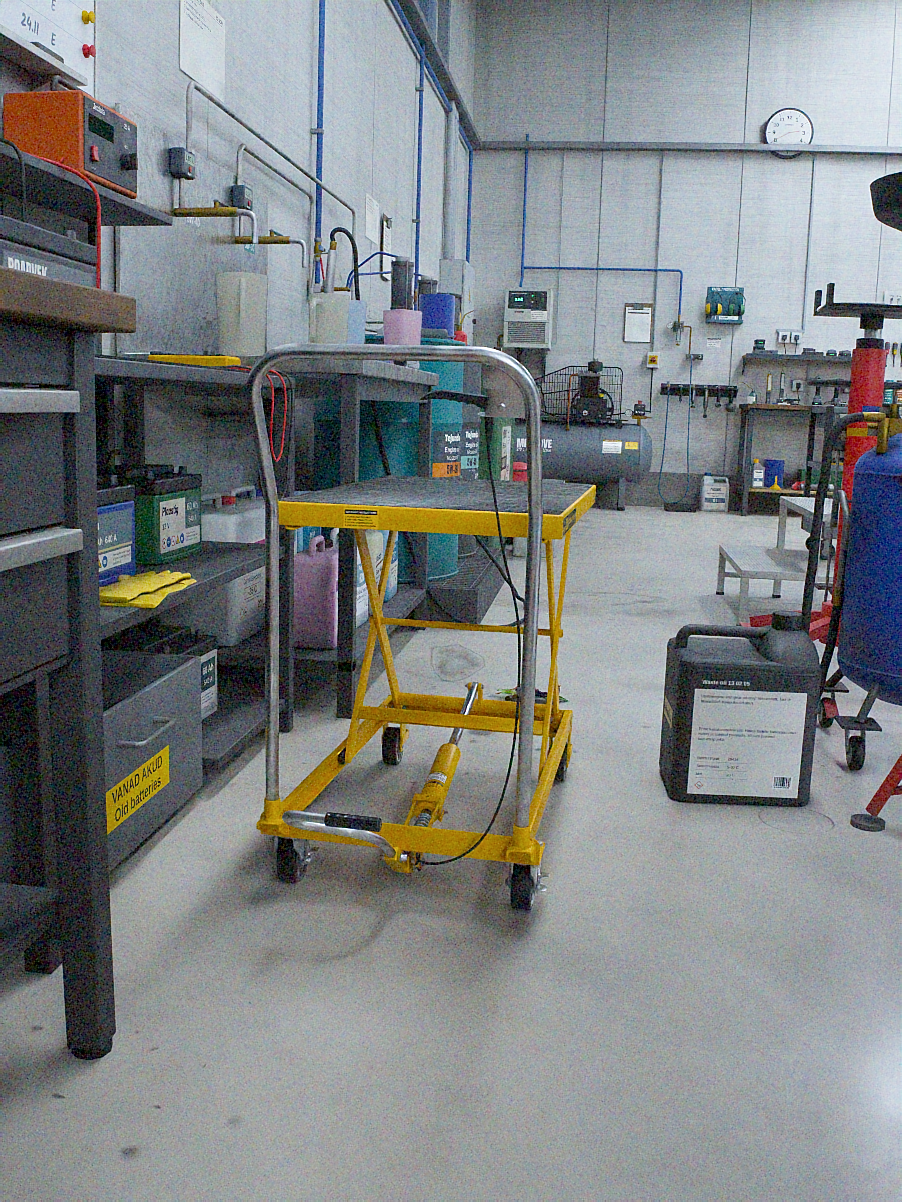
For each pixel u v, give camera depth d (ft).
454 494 6.223
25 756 4.601
